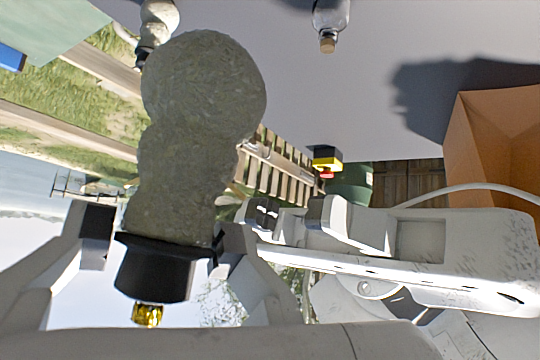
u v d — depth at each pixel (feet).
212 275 0.387
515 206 1.600
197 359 0.228
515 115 1.612
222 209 46.938
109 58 3.371
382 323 0.355
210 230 0.363
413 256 0.507
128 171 29.661
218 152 0.346
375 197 10.269
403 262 0.491
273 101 2.085
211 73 0.333
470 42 1.297
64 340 0.200
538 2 1.124
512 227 0.411
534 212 1.499
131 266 0.320
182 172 0.334
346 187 7.243
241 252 0.370
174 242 0.349
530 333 0.719
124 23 1.457
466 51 1.355
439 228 0.497
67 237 0.279
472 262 0.424
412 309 0.736
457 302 0.582
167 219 0.320
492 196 1.495
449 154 2.188
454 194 2.096
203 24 1.417
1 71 11.315
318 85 1.820
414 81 1.655
